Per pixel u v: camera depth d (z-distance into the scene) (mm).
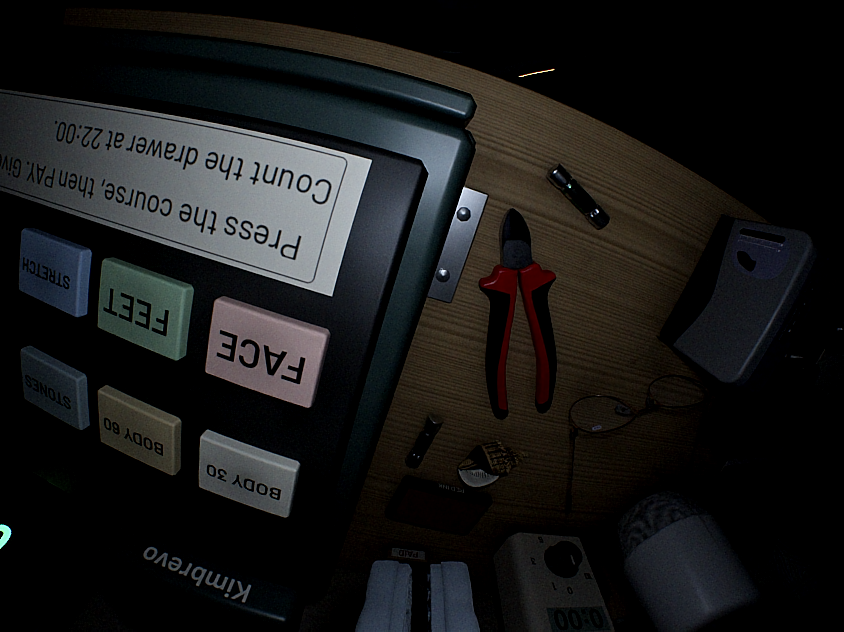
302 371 123
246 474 131
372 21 600
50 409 124
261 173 115
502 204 230
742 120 413
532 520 327
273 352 122
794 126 857
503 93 207
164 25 185
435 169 129
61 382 121
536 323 241
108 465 137
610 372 270
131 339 119
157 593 131
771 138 878
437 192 132
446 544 338
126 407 124
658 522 272
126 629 203
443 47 549
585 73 856
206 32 189
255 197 117
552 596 243
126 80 114
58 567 138
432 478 304
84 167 110
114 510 143
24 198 110
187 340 126
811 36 743
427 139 126
